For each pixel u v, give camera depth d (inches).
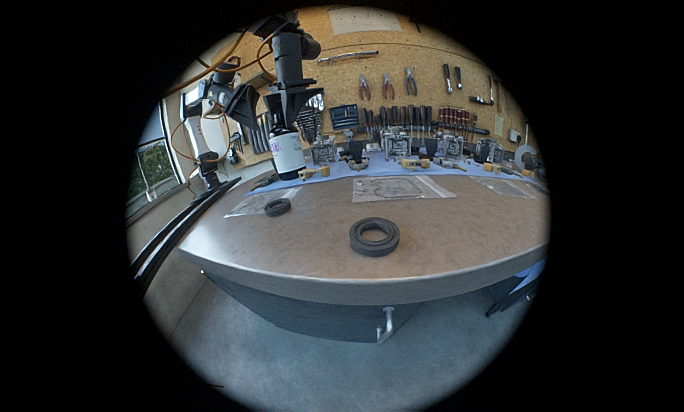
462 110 17.98
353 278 2.79
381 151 22.14
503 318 12.97
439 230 3.50
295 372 17.17
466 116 18.49
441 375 10.84
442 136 13.27
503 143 18.42
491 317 15.51
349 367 18.03
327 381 15.47
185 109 8.48
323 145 14.96
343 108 24.76
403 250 3.20
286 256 3.68
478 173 7.63
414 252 3.06
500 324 12.37
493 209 3.61
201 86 5.81
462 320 19.37
